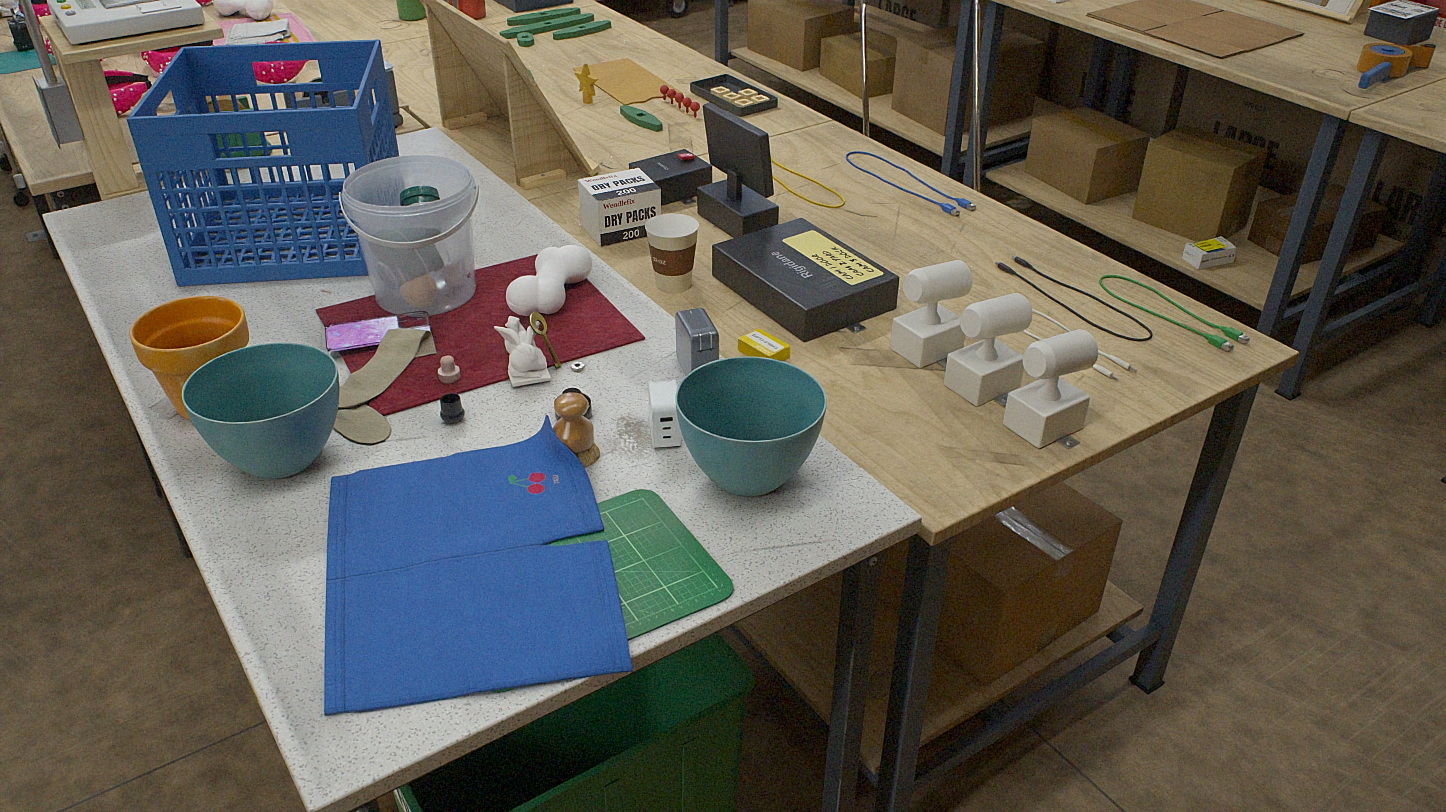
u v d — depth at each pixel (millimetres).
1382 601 2415
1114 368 1744
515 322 1683
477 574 1308
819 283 1833
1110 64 4039
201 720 2155
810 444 1372
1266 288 3111
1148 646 2170
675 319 1650
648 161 2233
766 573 1322
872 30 4466
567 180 2293
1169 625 2109
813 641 2065
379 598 1281
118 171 2132
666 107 2616
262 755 2091
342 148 1764
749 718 2162
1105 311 1882
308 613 1269
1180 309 1888
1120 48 3873
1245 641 2322
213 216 2045
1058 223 3849
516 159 2237
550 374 1656
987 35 3474
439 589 1288
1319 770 2069
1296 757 2092
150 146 1725
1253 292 3093
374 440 1522
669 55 2907
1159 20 3126
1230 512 2646
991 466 1549
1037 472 1539
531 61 2868
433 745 1125
